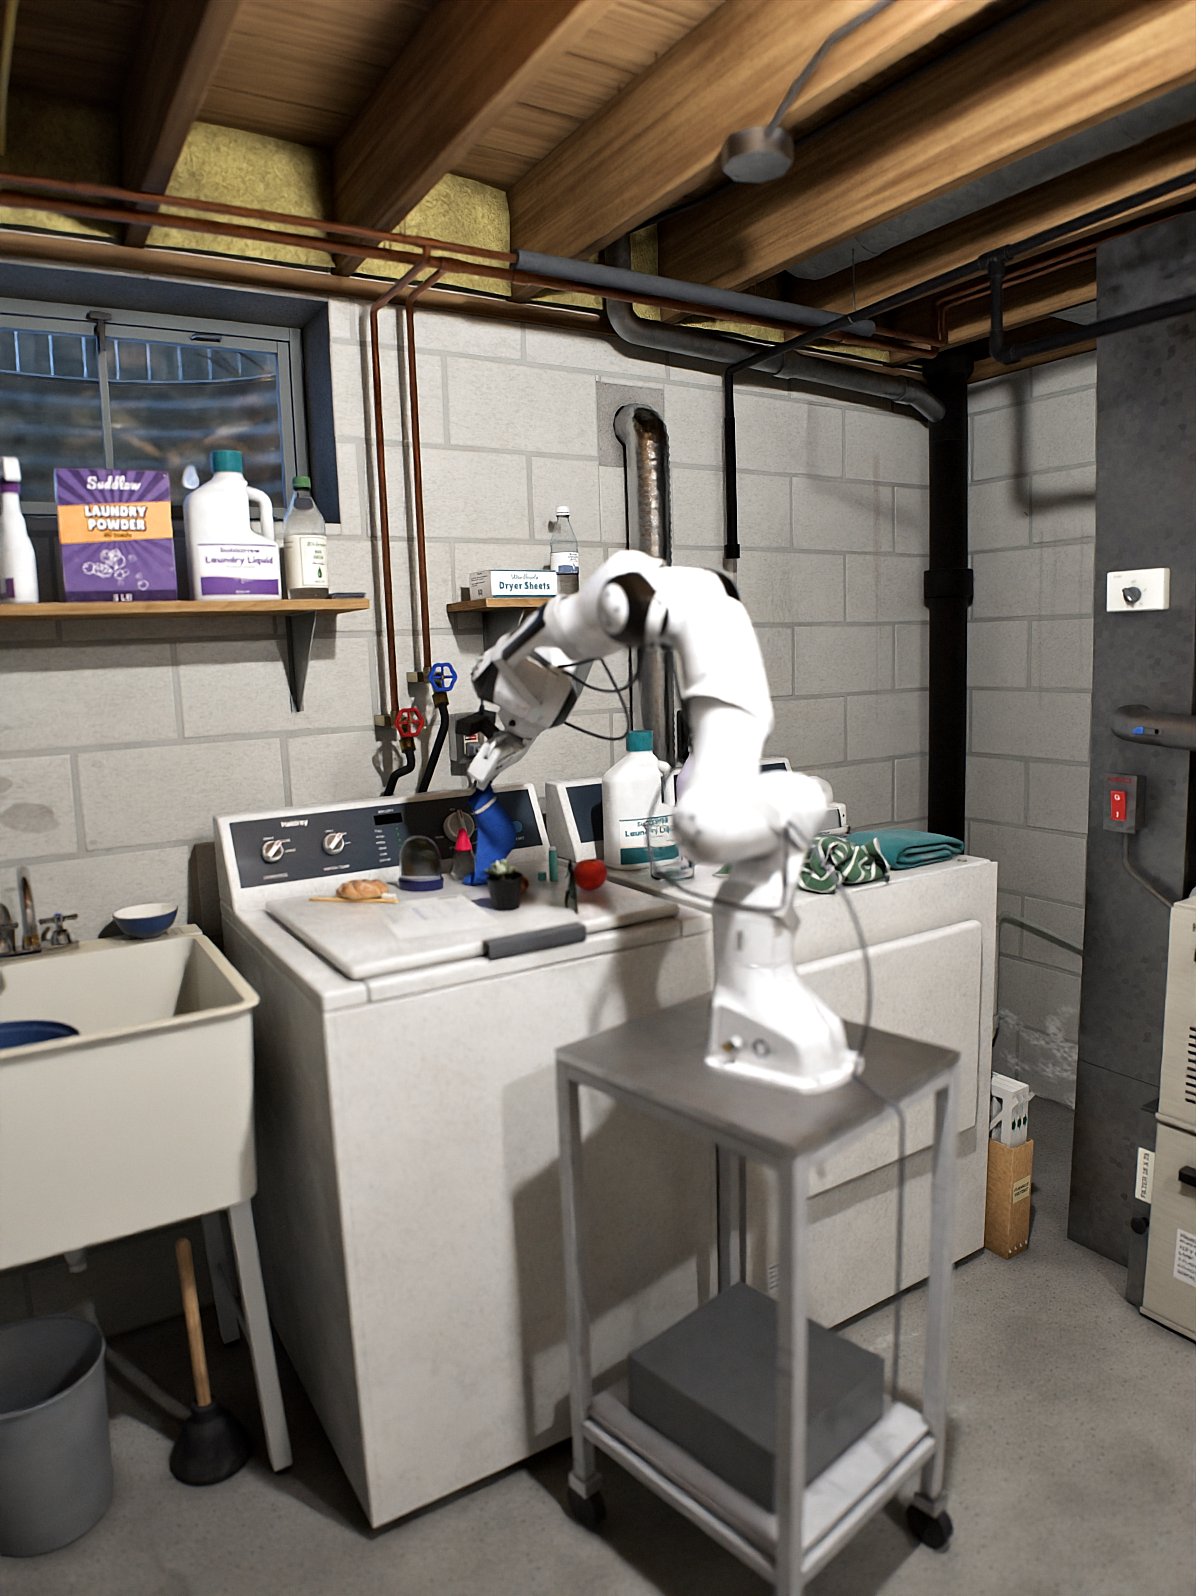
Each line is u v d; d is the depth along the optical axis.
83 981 1.827
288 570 1.994
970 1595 1.391
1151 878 2.021
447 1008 1.498
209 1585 1.448
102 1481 1.572
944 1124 1.381
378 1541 1.529
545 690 1.722
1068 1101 2.917
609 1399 1.539
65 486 1.708
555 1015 1.599
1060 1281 2.113
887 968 1.888
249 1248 1.600
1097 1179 2.190
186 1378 1.909
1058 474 2.742
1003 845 3.031
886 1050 1.392
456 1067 1.515
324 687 2.140
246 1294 1.604
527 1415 1.650
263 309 2.088
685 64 1.647
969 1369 1.865
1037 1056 2.996
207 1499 1.613
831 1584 1.425
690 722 1.400
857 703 2.973
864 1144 1.907
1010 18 1.386
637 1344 1.759
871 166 1.841
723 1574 1.452
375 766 2.216
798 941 1.806
